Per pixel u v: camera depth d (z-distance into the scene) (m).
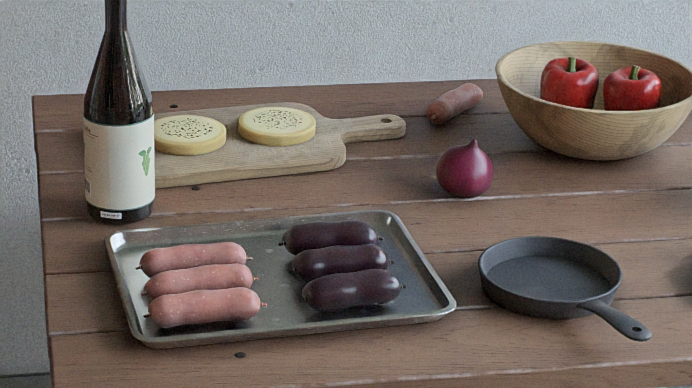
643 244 2.034
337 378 1.722
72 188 2.123
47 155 2.214
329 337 1.799
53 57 2.894
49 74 2.906
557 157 2.270
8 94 2.907
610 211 2.117
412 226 2.057
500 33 3.036
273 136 2.216
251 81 2.983
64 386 1.689
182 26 2.915
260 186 2.149
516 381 1.755
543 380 1.761
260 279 1.910
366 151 2.264
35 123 2.314
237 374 1.722
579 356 1.781
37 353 3.130
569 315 1.848
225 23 2.928
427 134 2.326
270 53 2.967
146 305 1.844
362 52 3.000
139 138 1.990
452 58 3.039
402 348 1.783
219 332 1.763
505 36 3.041
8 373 3.136
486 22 3.022
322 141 2.244
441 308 1.859
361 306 1.860
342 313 1.844
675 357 1.786
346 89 2.475
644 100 2.262
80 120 2.329
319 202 2.111
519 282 1.918
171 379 1.709
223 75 2.968
